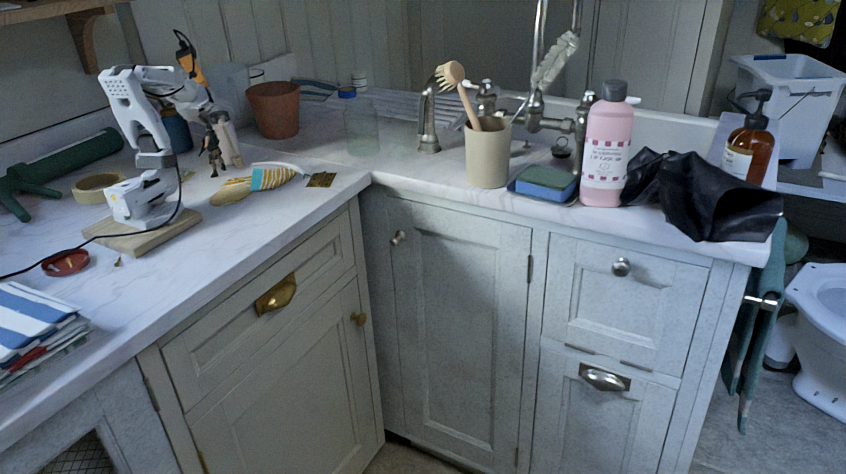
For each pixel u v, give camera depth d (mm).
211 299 868
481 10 2153
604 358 1133
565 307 1120
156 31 1360
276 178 1134
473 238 1150
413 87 2443
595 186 986
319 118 1455
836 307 1747
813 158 2053
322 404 1280
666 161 956
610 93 904
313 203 1062
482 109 1126
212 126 1185
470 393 1394
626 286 1042
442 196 1118
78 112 1302
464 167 1171
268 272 1006
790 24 2166
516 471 1439
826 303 1746
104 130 1276
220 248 939
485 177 1067
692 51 1864
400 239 1234
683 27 1844
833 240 2549
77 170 1234
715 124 1398
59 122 1270
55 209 1081
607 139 938
